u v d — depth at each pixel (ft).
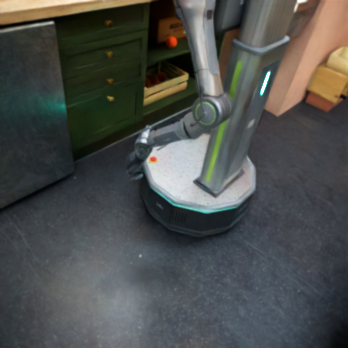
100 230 5.022
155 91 6.754
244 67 3.418
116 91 5.511
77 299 4.193
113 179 5.868
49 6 3.747
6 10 3.466
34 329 3.864
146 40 5.361
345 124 8.448
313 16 6.650
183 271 4.691
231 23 3.322
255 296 4.553
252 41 3.274
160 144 3.749
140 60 5.520
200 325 4.157
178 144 5.524
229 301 4.448
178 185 4.796
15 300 4.081
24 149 4.614
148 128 4.143
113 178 5.886
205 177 4.692
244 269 4.850
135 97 6.000
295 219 5.736
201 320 4.206
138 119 6.397
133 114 6.235
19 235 4.770
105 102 5.464
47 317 3.983
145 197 5.192
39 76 4.149
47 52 4.047
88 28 4.462
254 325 4.249
